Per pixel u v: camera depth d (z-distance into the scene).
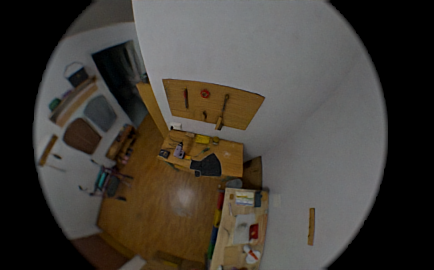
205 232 1.092
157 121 1.228
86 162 0.756
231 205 0.826
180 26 0.297
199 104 0.743
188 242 0.947
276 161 0.976
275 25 0.213
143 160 1.693
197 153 1.018
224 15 0.237
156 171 1.617
